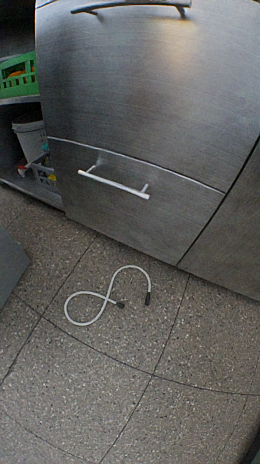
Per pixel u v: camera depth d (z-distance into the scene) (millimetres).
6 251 425
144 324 484
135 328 474
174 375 386
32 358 367
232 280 430
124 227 470
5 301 455
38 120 518
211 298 550
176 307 525
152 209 372
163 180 303
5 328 403
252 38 77
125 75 184
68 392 324
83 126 281
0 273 415
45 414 259
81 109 254
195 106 184
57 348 404
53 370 359
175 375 386
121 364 401
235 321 497
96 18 114
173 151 252
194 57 131
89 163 349
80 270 572
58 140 331
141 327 477
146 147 267
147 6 88
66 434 226
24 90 291
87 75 198
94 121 265
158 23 107
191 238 384
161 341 453
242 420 249
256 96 133
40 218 688
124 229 478
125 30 126
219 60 121
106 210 449
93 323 469
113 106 231
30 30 320
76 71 196
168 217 368
